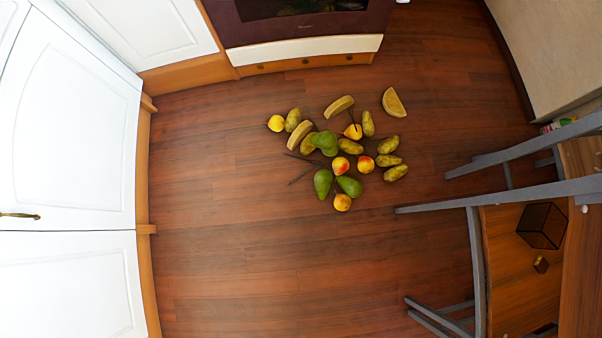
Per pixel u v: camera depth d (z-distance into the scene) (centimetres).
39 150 38.9
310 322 82.2
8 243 28.9
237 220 88.8
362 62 96.5
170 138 94.8
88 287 48.9
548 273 41.7
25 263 32.3
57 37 40.7
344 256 85.7
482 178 88.6
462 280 82.6
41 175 39.3
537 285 41.5
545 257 42.4
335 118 93.9
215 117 95.5
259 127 94.2
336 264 85.4
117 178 67.6
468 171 72.8
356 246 86.2
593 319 13.6
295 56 86.0
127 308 61.8
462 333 48.8
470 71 96.5
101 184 60.1
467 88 95.1
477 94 94.5
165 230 88.8
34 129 37.3
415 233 86.2
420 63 97.3
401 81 96.0
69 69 46.7
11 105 30.5
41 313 32.9
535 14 69.9
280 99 95.8
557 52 65.7
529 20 74.5
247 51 79.4
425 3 103.5
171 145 94.3
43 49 37.1
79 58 49.8
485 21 101.8
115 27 54.5
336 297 83.5
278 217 88.6
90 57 54.2
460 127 92.2
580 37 52.4
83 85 52.6
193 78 91.7
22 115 33.7
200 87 98.1
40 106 38.6
